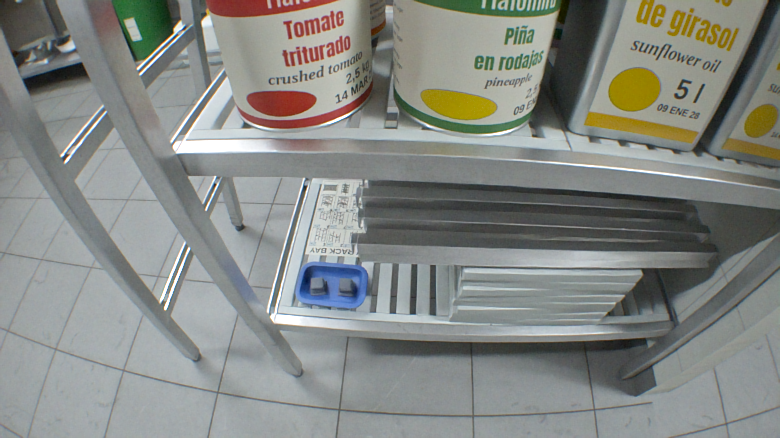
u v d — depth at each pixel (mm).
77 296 933
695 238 519
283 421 760
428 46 287
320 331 659
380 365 849
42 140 300
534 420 756
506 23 254
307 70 301
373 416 774
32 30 2035
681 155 337
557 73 374
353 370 841
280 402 788
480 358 857
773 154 318
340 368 844
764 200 326
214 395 788
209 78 710
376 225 540
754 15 205
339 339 890
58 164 334
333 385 818
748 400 708
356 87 347
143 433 709
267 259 1035
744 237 481
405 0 275
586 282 522
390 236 508
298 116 335
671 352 659
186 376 812
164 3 1758
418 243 501
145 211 1152
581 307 582
